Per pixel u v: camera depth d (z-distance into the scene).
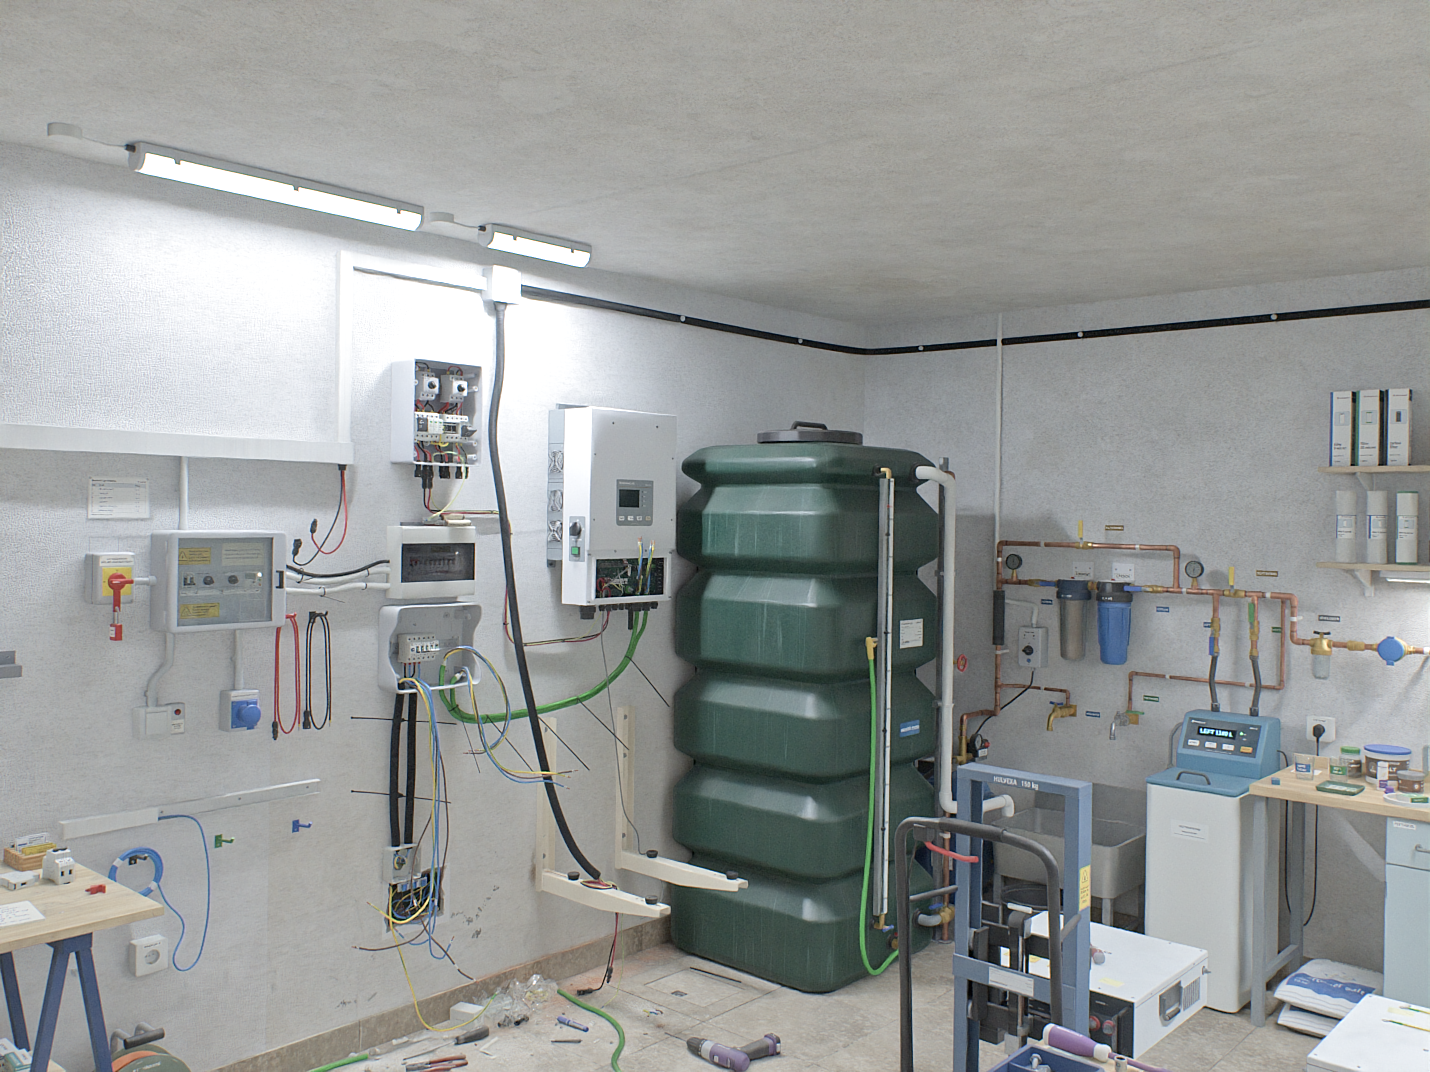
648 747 4.730
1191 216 3.591
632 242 4.054
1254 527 4.606
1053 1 2.109
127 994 3.274
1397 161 3.013
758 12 2.174
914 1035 3.974
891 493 4.444
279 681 3.587
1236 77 2.458
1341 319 4.414
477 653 3.969
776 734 4.371
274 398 3.565
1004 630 5.285
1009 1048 2.794
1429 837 3.747
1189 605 4.763
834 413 5.600
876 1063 3.767
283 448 3.543
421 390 3.835
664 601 4.786
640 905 3.978
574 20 2.223
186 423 3.373
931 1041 3.931
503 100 2.664
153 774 3.318
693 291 4.888
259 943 3.551
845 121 2.771
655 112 2.729
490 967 4.175
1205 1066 3.782
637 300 4.657
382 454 3.836
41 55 2.438
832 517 4.271
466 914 4.098
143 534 3.290
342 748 3.744
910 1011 2.786
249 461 3.510
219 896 3.460
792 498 4.388
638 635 4.439
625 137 2.915
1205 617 4.723
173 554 3.234
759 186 3.334
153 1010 3.326
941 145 2.939
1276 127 2.766
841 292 4.910
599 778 4.541
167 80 2.571
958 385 5.445
